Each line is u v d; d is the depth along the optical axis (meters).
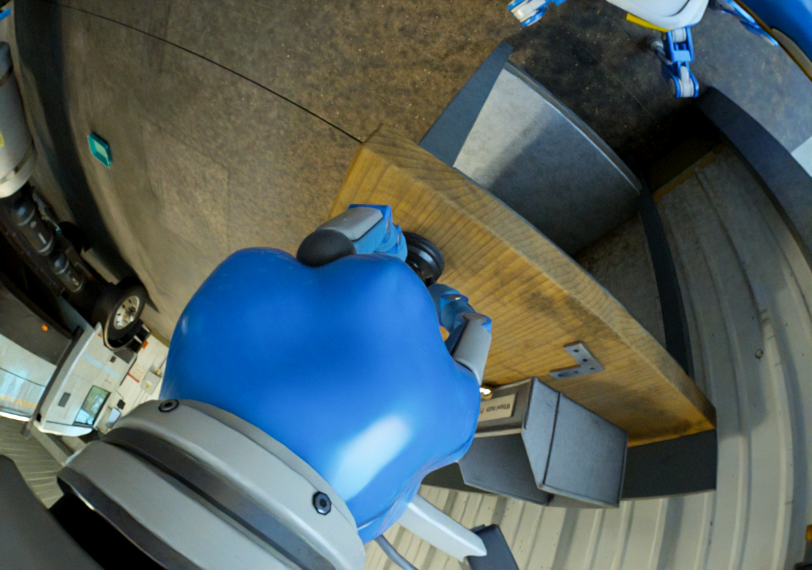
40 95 1.394
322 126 1.169
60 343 2.421
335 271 0.079
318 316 0.070
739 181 0.499
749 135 0.405
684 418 0.329
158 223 2.332
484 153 0.816
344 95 1.036
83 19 0.787
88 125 1.572
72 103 1.406
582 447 0.352
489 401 0.412
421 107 0.995
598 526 0.446
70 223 3.622
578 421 0.367
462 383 0.082
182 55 1.006
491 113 0.722
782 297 0.328
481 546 0.093
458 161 0.863
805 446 0.180
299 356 0.062
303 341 0.065
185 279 3.099
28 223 1.554
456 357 0.110
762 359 0.330
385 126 0.224
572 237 0.915
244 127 1.273
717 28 0.413
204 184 1.693
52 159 2.302
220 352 0.057
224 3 0.792
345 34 0.848
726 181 0.544
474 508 0.776
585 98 0.779
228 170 1.532
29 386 1.871
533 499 0.441
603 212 0.809
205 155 1.492
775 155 0.330
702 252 0.561
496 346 0.337
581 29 0.626
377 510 0.057
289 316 0.069
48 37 0.845
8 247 1.666
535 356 0.327
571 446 0.344
